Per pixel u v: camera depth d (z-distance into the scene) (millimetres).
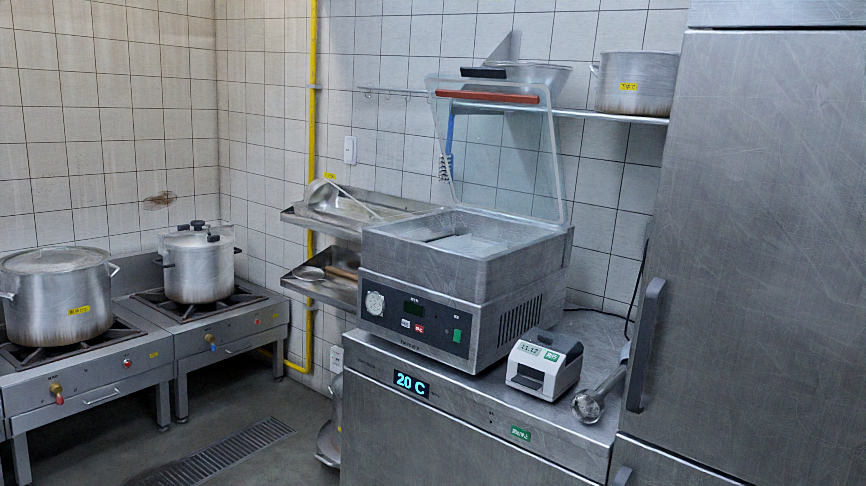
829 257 898
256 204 3006
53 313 2183
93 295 2277
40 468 2256
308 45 2582
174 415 2664
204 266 2677
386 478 1625
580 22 1826
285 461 2398
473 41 2071
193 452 2415
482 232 1824
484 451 1394
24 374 2059
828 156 878
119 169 2739
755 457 1012
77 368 2161
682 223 1022
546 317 1676
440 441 1476
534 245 1511
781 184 921
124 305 2717
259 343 2836
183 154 2978
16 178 2414
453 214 1862
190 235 2740
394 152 2380
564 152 1930
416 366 1472
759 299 967
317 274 2556
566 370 1354
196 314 2813
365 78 2409
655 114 1470
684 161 1003
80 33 2490
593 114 1521
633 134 1784
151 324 2534
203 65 2964
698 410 1059
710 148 975
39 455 2330
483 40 2046
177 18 2808
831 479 946
